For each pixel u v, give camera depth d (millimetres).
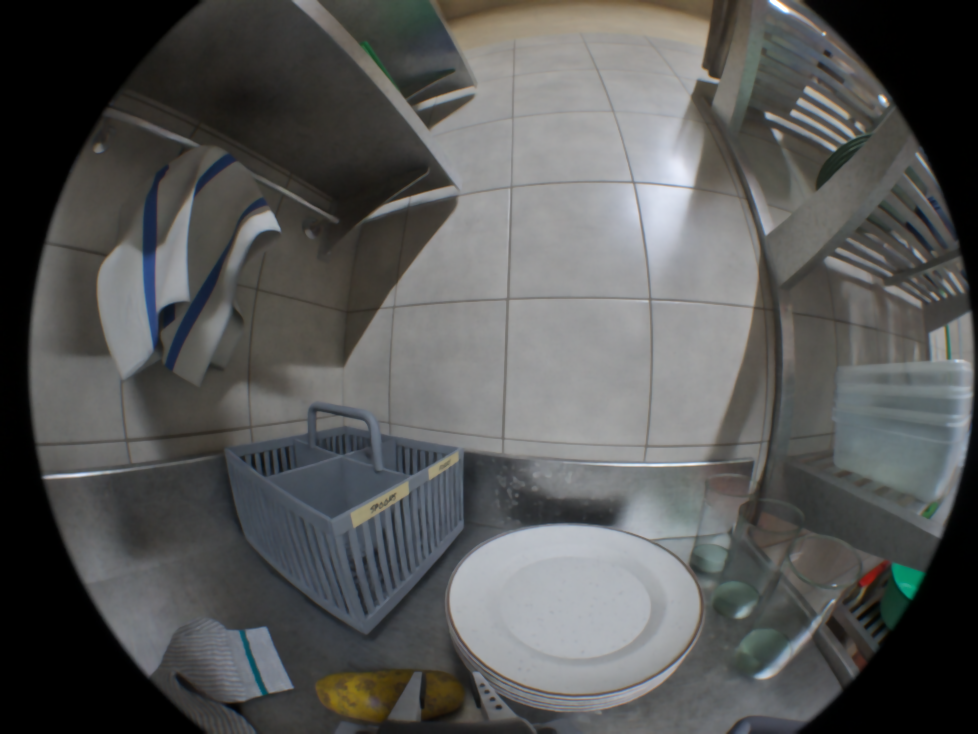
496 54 414
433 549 255
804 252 176
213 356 208
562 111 364
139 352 83
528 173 379
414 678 68
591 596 179
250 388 276
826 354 228
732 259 289
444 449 347
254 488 167
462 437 394
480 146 406
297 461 292
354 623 132
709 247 300
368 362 448
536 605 174
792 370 242
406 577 200
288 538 151
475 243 399
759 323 276
